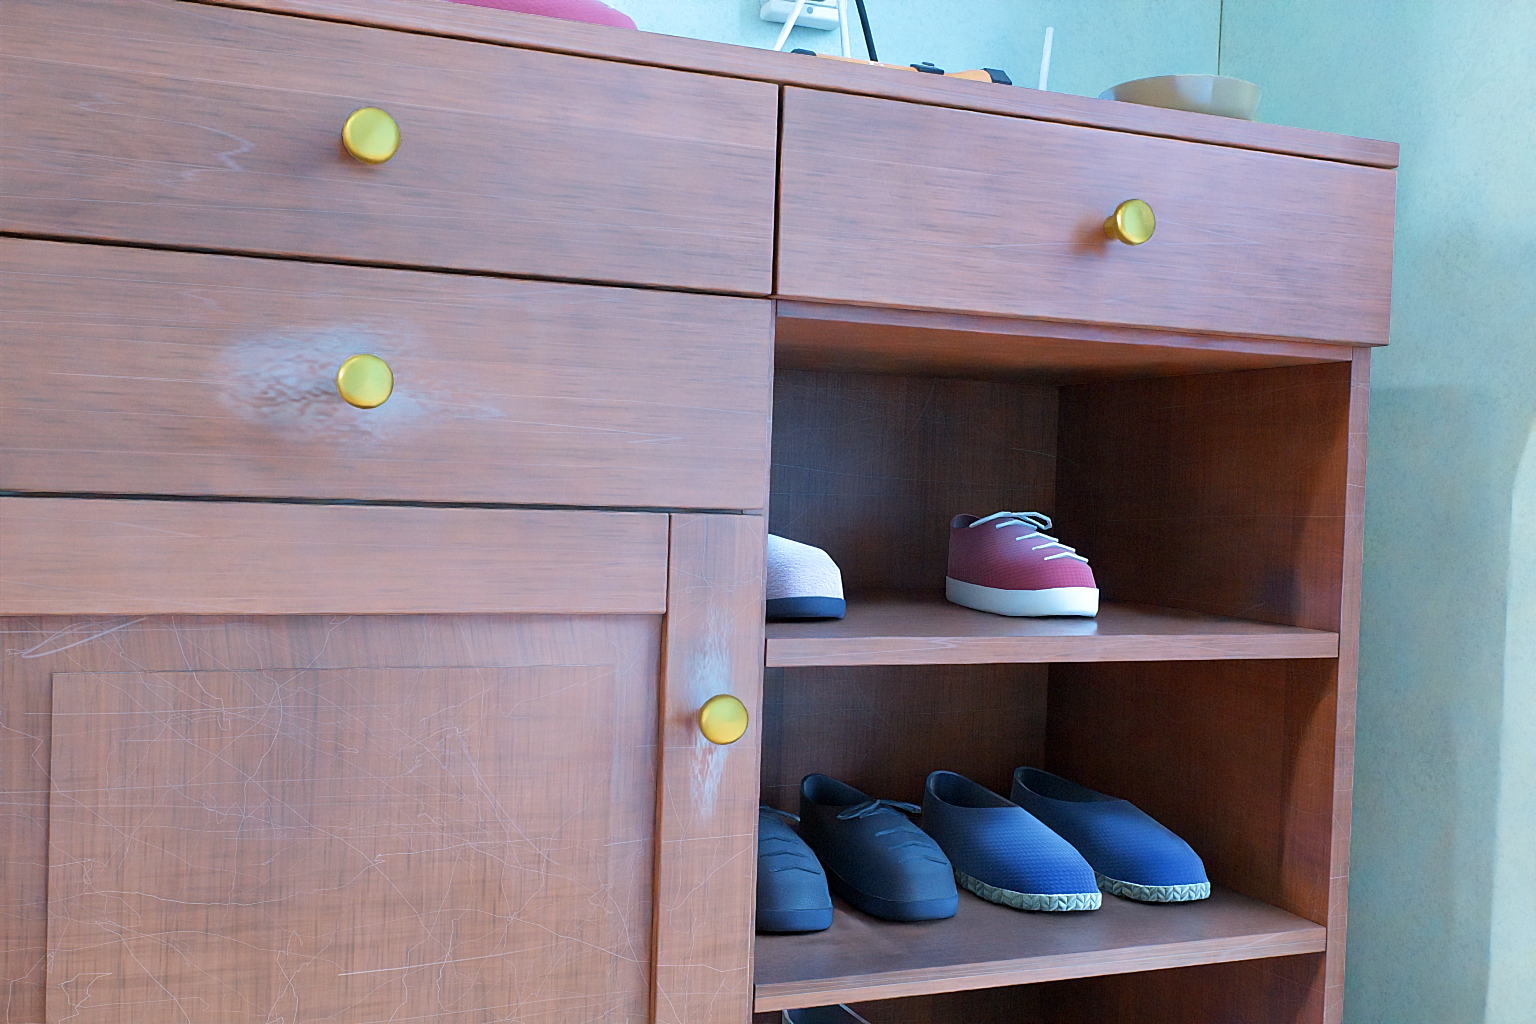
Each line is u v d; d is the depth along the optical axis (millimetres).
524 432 834
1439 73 1247
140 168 757
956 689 1411
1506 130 1181
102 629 765
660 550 866
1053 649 990
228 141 772
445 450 818
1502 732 1172
